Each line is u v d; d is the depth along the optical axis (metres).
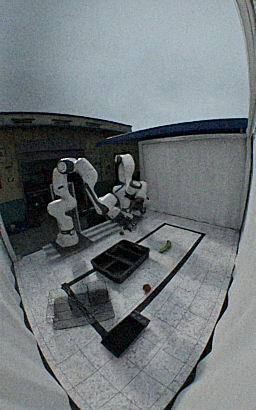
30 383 0.113
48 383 0.169
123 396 0.204
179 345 0.381
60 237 1.068
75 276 0.782
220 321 0.393
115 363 0.325
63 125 3.342
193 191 1.485
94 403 0.169
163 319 0.508
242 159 1.055
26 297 0.570
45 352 0.320
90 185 0.885
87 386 0.227
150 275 0.793
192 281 0.712
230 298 0.519
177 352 0.354
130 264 0.817
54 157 3.909
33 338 0.348
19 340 0.250
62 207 0.968
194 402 0.095
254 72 0.186
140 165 1.820
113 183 6.102
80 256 0.986
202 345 0.361
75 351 0.354
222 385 0.077
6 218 3.122
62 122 8.092
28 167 6.021
